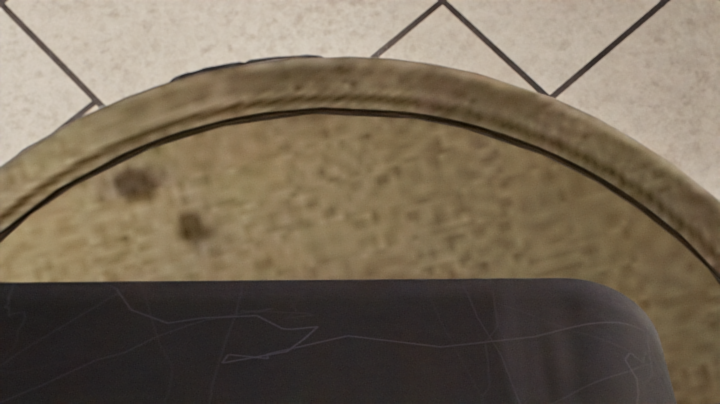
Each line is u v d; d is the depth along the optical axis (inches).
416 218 5.17
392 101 5.18
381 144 5.18
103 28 50.32
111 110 5.16
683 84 49.31
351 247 5.17
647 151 5.20
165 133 5.16
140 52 50.05
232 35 50.15
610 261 5.19
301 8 50.37
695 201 5.20
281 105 5.17
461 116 5.19
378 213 5.17
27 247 5.14
